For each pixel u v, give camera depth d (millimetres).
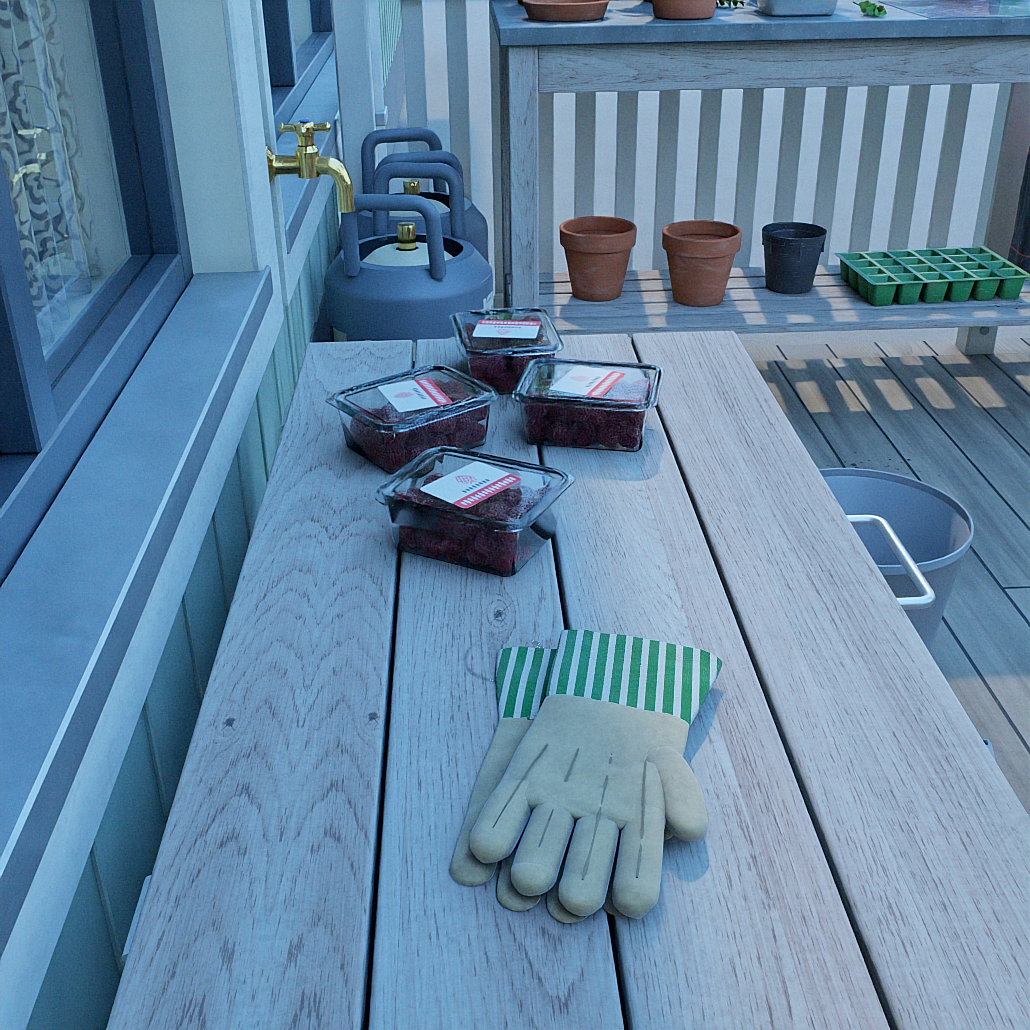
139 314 1335
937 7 2138
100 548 959
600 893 667
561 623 935
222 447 1280
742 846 721
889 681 863
